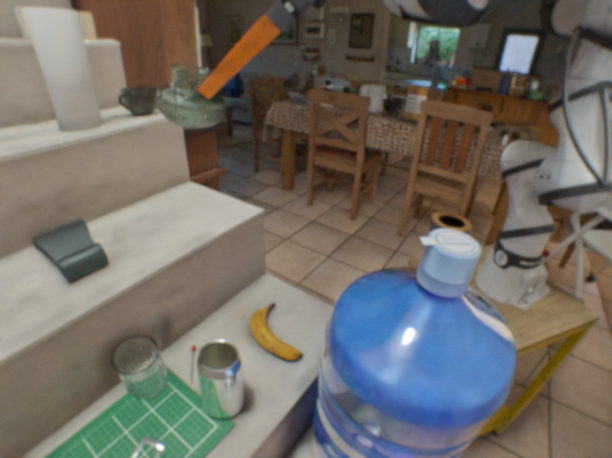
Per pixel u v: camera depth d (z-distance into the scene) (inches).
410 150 80.06
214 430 17.38
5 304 15.86
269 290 28.73
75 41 20.02
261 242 29.01
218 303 26.62
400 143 80.78
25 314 15.36
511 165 26.59
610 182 19.99
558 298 30.13
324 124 91.45
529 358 53.10
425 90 81.68
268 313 26.27
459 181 81.17
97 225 23.86
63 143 21.00
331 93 81.65
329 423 17.10
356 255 81.24
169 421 17.60
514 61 226.16
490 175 70.73
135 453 15.68
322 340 24.00
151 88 25.82
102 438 16.25
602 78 19.46
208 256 23.76
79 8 33.07
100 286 17.79
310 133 91.98
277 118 100.15
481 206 110.30
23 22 26.07
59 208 22.27
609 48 18.57
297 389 20.40
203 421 17.82
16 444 14.97
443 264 12.81
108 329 18.06
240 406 18.31
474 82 166.45
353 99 79.10
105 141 23.68
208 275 24.44
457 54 247.81
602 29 17.96
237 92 197.53
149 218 25.08
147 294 19.93
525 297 29.72
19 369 14.05
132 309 19.23
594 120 20.48
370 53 165.76
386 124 80.80
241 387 17.73
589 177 20.64
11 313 15.33
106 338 18.11
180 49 43.44
